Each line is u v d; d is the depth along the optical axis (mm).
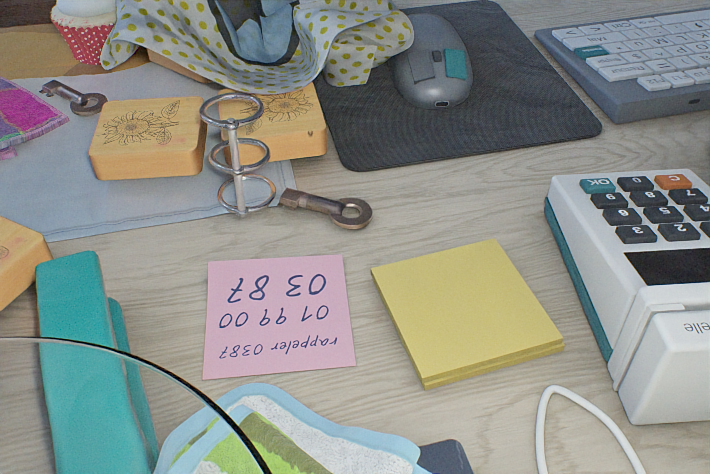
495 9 616
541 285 378
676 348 272
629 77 503
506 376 335
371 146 468
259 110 389
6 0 2330
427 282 369
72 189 440
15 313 367
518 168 454
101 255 398
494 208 425
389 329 357
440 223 416
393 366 340
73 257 332
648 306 287
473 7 620
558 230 392
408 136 476
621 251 331
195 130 440
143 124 446
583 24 586
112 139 434
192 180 446
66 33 534
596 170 452
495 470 300
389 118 492
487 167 455
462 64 496
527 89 519
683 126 488
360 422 318
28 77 540
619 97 482
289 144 441
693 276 311
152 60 542
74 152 469
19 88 519
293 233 410
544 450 307
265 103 463
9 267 356
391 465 264
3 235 373
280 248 401
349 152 463
